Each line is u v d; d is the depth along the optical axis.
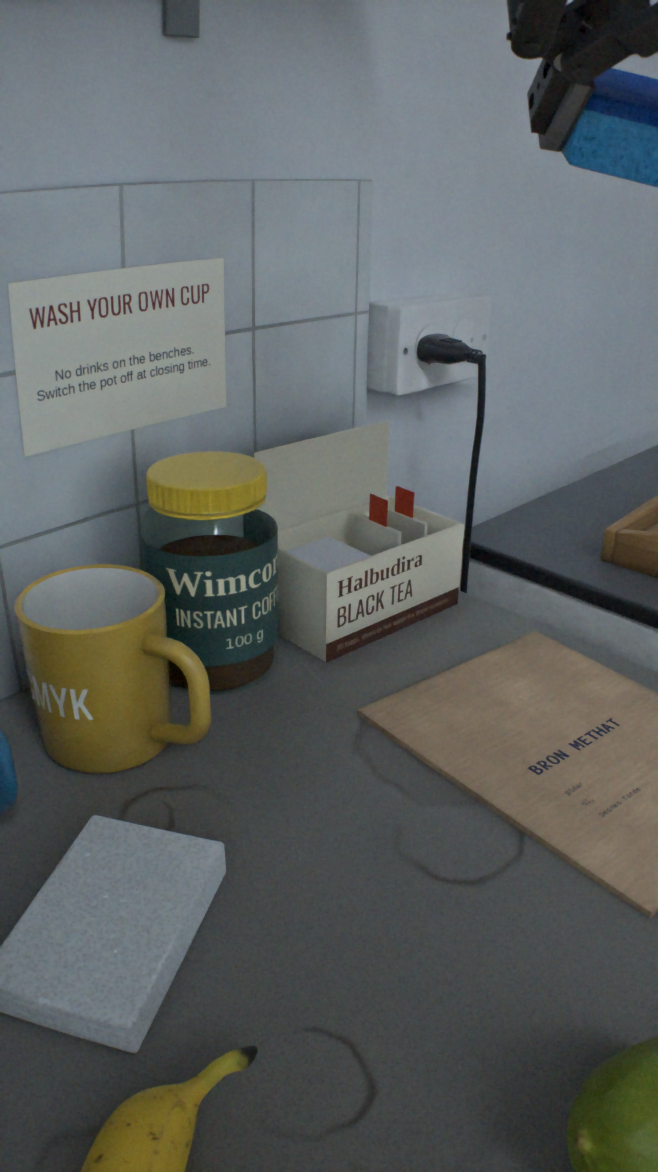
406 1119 0.288
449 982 0.347
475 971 0.352
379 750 0.494
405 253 0.677
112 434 0.525
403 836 0.430
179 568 0.498
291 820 0.439
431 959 0.359
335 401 0.659
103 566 0.490
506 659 0.577
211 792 0.457
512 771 0.471
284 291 0.586
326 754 0.490
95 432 0.515
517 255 0.787
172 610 0.513
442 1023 0.328
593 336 0.938
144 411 0.536
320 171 0.586
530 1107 0.291
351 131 0.592
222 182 0.517
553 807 0.443
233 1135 0.280
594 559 0.721
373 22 0.568
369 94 0.591
